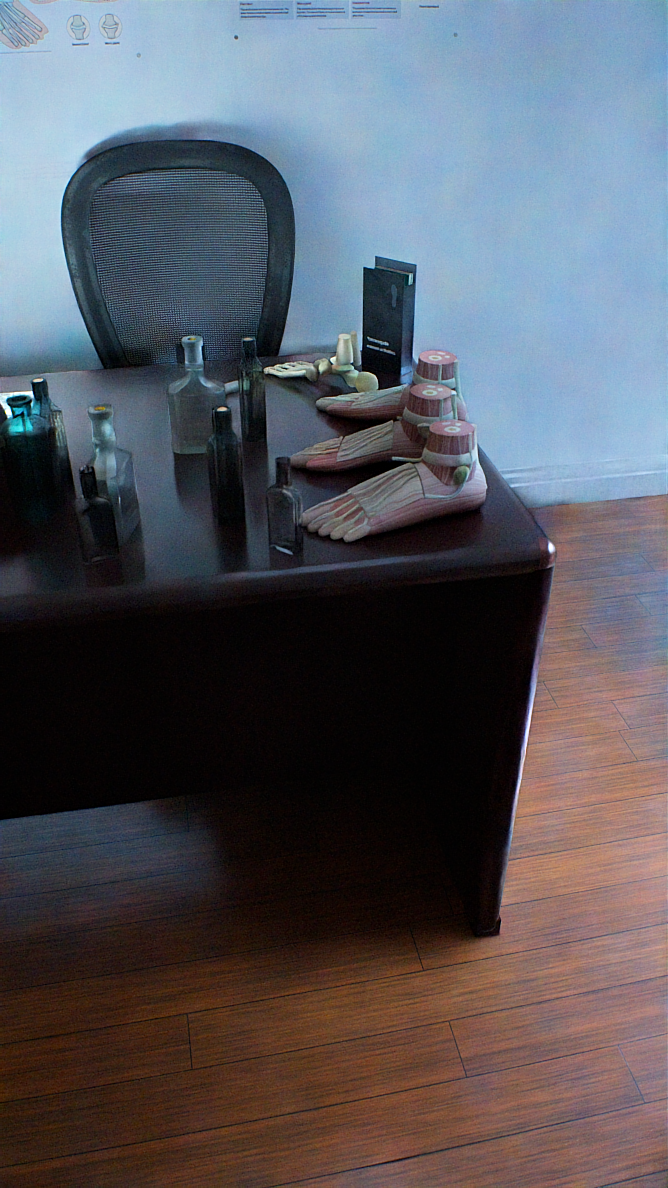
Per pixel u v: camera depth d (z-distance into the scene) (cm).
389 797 182.7
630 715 202.4
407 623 143.0
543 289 243.4
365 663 145.8
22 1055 138.5
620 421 270.7
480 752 141.0
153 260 205.3
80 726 141.8
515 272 239.3
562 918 159.1
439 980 149.4
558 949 154.1
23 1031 141.7
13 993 147.1
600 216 235.3
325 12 197.3
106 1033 141.7
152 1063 137.7
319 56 202.4
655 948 154.0
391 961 152.4
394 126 213.7
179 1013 144.6
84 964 151.7
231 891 164.1
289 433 139.7
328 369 152.4
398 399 139.1
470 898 155.5
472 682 141.2
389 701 151.3
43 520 118.2
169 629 135.0
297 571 108.8
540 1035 141.4
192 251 220.3
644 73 217.7
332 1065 137.6
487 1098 133.3
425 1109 132.0
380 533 113.7
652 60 216.4
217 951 153.9
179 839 173.9
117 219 200.0
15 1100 132.7
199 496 123.3
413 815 178.8
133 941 155.4
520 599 117.7
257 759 152.7
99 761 146.4
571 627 229.2
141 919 159.1
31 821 177.3
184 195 201.6
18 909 160.6
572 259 240.3
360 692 149.0
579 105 219.0
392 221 225.8
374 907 161.3
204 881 165.9
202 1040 140.8
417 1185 123.4
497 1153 126.8
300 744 152.7
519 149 222.1
